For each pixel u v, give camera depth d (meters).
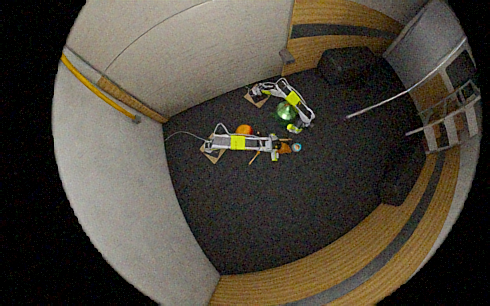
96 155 0.205
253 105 1.125
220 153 0.958
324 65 1.161
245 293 0.268
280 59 1.033
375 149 0.981
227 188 0.870
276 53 0.945
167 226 0.496
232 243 0.682
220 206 0.811
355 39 0.997
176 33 0.454
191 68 0.724
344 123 1.079
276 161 0.958
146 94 0.664
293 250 0.662
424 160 0.627
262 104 1.118
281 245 0.688
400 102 1.213
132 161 0.500
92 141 0.197
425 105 0.985
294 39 0.821
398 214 0.443
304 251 0.651
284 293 0.246
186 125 1.044
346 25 0.764
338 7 0.587
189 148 0.970
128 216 0.248
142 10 0.219
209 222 0.746
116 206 0.205
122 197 0.284
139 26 0.276
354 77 1.205
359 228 0.648
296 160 0.962
